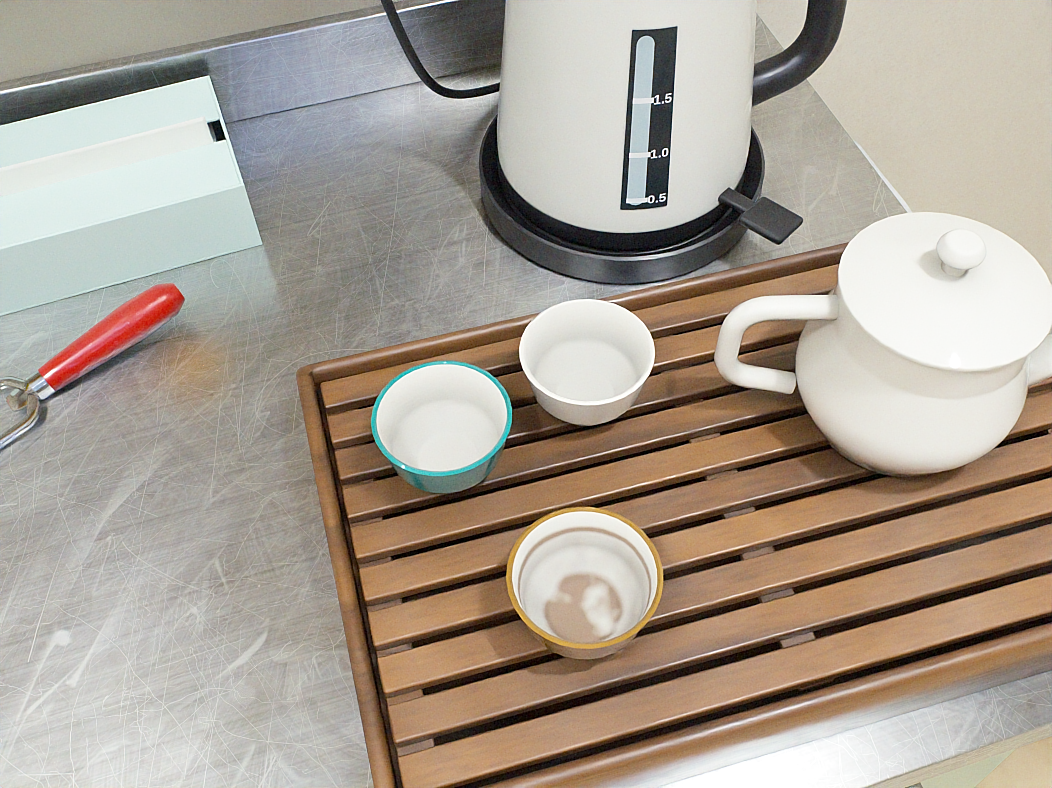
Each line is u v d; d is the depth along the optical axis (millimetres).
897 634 459
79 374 601
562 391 534
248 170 712
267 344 624
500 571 488
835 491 502
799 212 677
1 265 614
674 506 499
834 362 470
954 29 903
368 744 435
